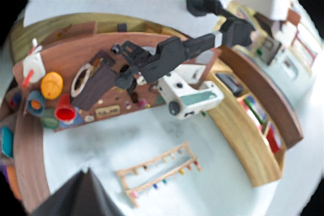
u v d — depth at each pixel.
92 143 0.564
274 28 0.931
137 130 0.716
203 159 0.699
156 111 0.859
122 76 0.295
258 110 0.791
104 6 0.254
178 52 0.212
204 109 0.598
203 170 0.644
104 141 0.599
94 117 0.605
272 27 0.891
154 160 0.585
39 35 0.310
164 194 0.497
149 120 0.791
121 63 0.430
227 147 0.816
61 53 0.235
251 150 0.632
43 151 0.369
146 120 0.784
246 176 0.659
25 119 0.240
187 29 0.537
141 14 0.366
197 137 0.806
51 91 0.241
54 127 0.381
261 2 0.268
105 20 0.671
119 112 0.700
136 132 0.704
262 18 0.955
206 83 0.656
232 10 0.994
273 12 0.249
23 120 0.218
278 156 0.608
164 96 0.587
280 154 0.598
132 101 0.634
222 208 0.462
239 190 0.566
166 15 0.416
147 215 0.389
